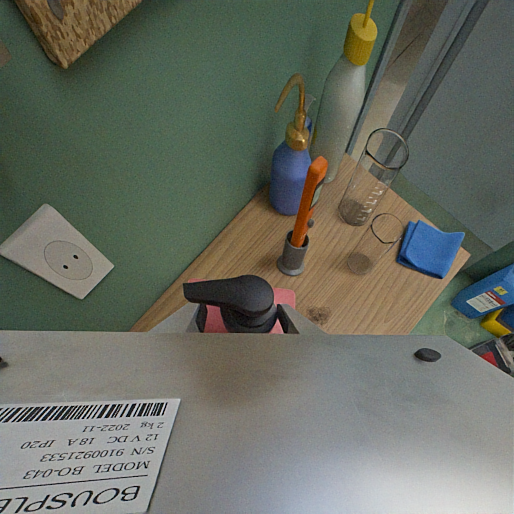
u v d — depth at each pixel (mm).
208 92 219
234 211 377
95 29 136
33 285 211
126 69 164
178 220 296
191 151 246
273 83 271
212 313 125
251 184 365
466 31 707
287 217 404
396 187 1164
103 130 177
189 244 344
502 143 874
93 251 229
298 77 223
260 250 398
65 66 137
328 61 318
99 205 210
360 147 1310
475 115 837
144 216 254
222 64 213
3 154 146
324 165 233
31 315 228
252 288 82
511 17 644
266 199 394
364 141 1312
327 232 422
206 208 321
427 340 55
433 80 820
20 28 122
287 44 251
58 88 146
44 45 129
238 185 342
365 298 448
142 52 165
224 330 128
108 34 147
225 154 285
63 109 153
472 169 980
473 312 1495
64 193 184
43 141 156
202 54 195
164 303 371
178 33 174
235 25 200
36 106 144
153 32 163
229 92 236
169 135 218
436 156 988
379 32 364
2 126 138
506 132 844
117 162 199
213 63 206
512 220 1092
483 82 763
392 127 982
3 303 202
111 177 203
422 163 1031
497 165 936
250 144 306
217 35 194
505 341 1487
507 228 1131
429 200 1157
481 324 1576
